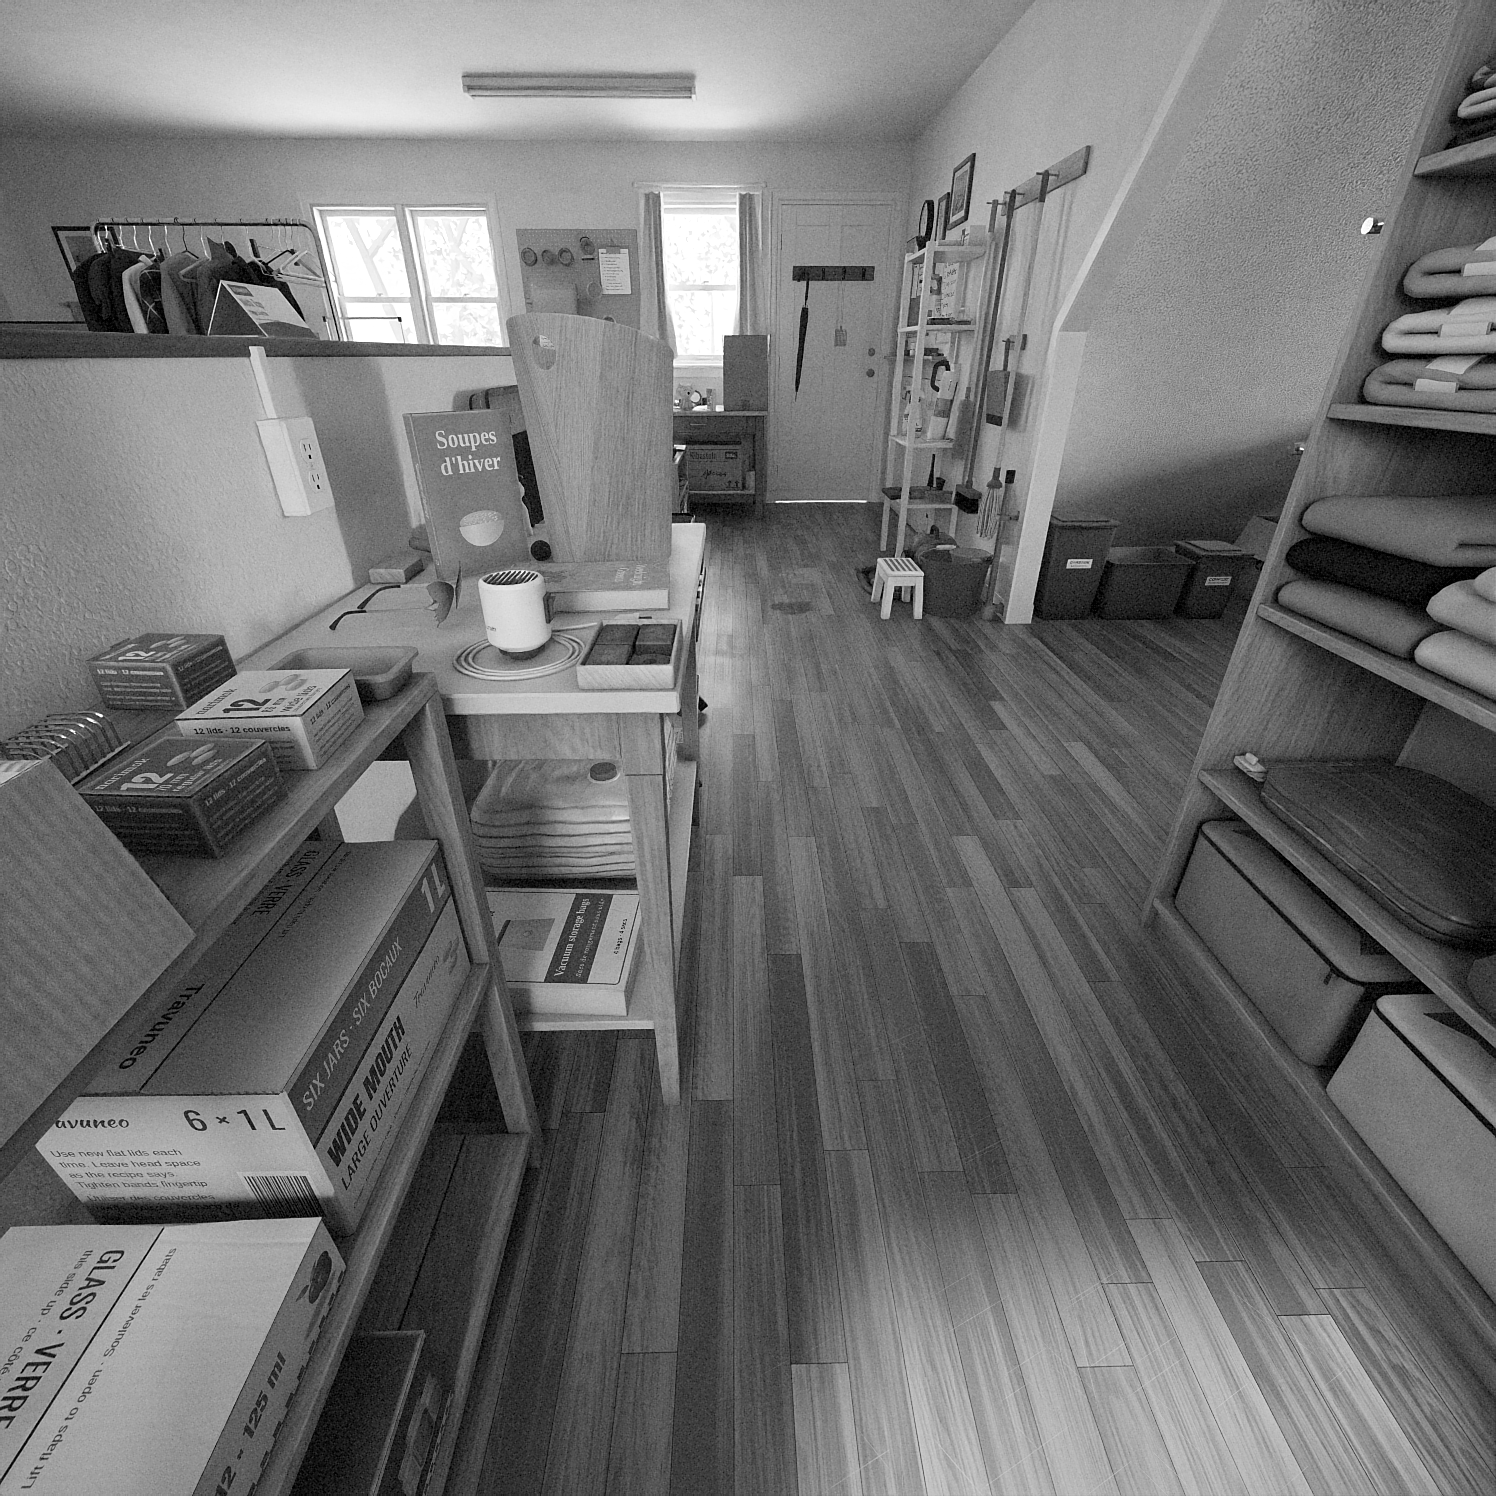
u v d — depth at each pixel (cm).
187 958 39.5
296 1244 53.0
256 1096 51.1
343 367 110.6
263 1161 54.9
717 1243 99.4
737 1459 80.0
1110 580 324.5
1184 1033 130.3
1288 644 122.5
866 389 561.7
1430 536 90.7
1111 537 313.2
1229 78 195.7
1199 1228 101.2
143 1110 51.7
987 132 348.6
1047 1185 106.4
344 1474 61.7
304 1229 54.0
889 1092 119.8
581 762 138.4
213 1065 52.8
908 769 213.2
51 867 32.9
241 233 504.2
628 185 495.6
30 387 61.3
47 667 62.5
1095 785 205.3
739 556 438.6
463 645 90.3
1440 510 96.1
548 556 126.8
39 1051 30.8
